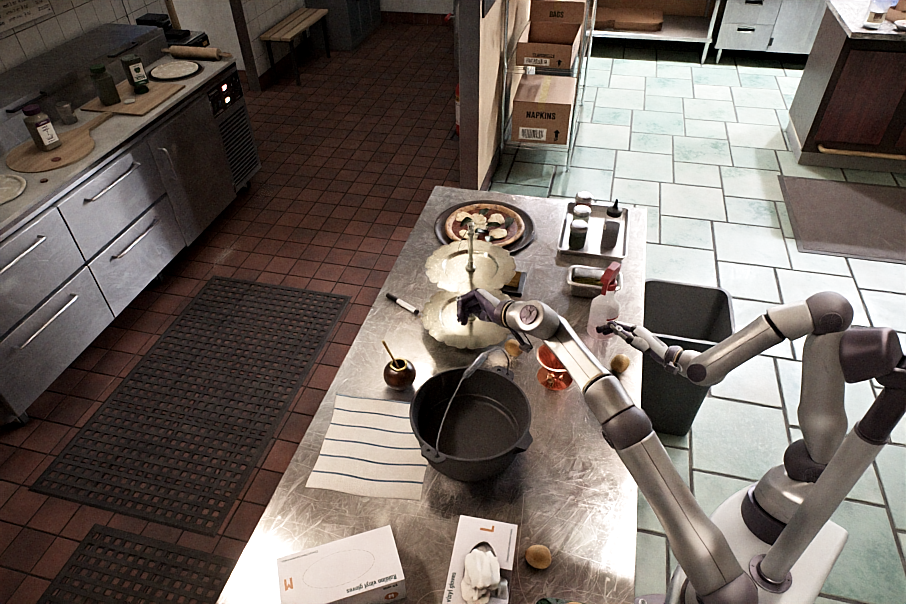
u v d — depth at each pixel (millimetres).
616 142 4755
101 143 2946
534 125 4315
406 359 1713
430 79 5823
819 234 3761
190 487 2560
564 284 2049
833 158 4335
